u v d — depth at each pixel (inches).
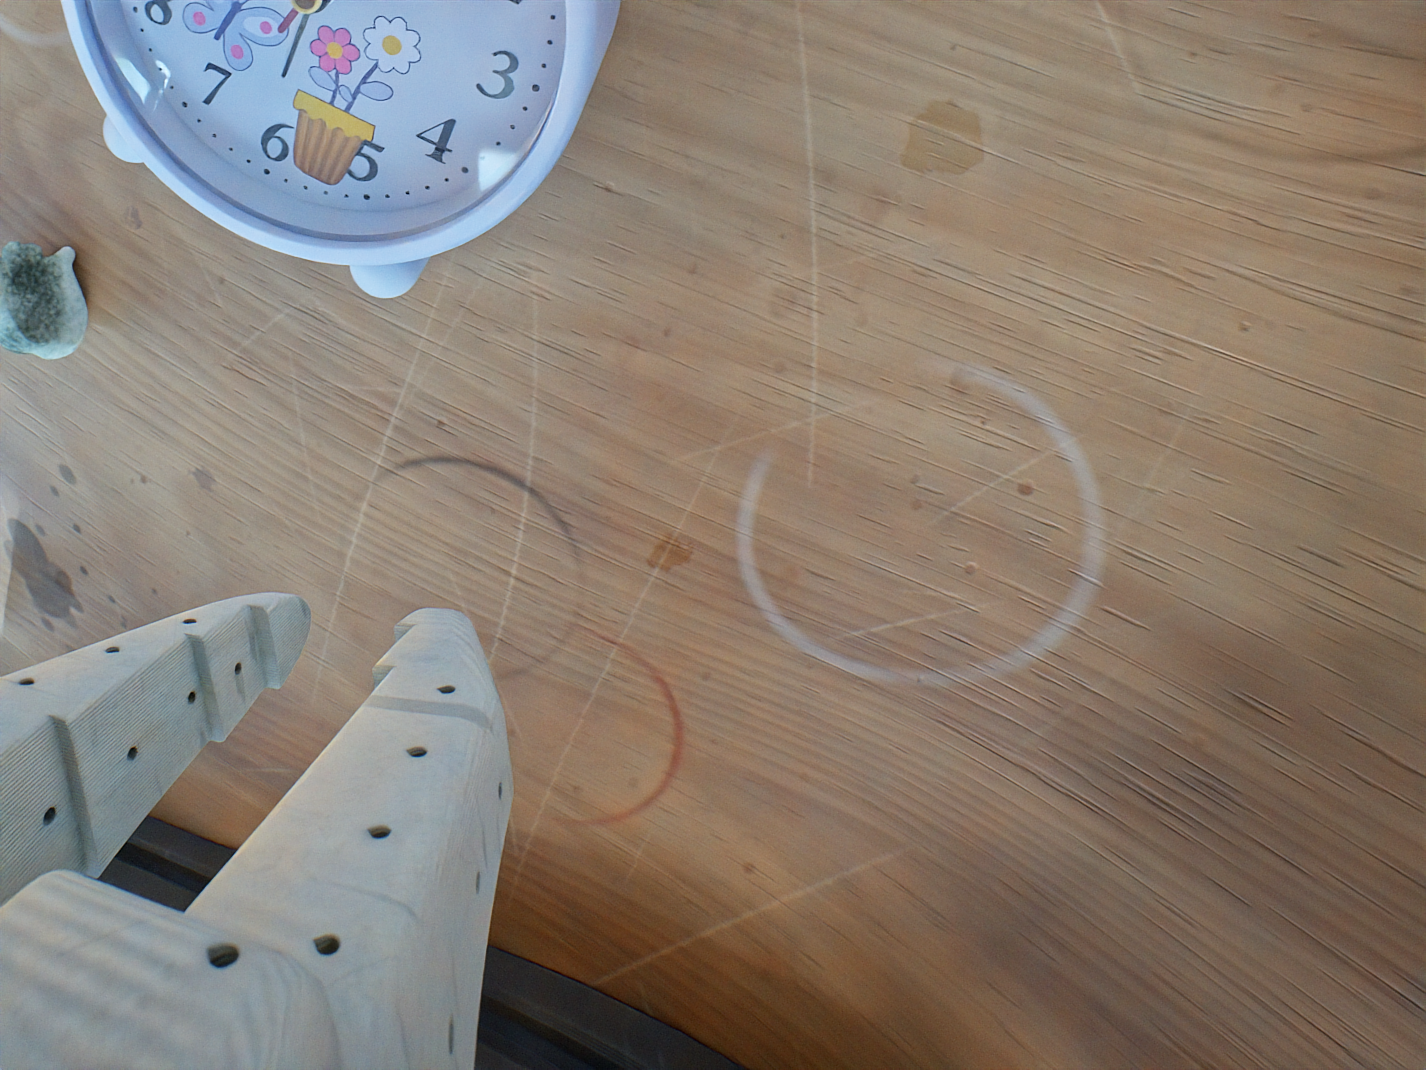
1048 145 6.09
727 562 7.04
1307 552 5.35
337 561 8.57
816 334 6.83
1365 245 5.24
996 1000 6.07
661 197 7.40
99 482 9.83
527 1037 7.09
